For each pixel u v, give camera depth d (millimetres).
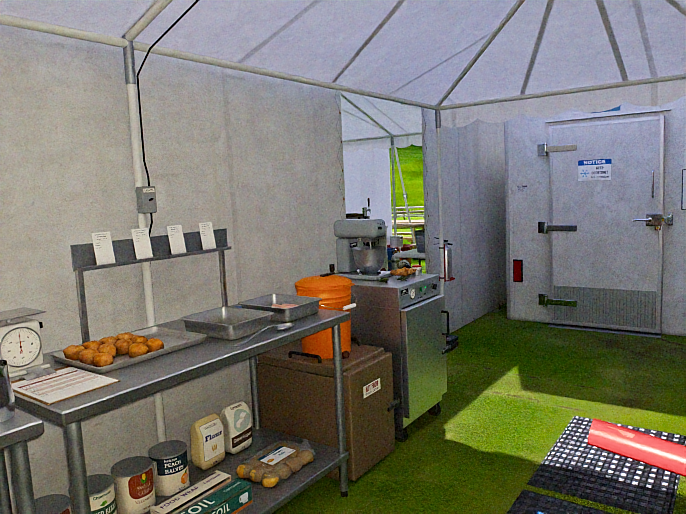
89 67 2370
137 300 2599
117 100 2484
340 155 3874
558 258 5512
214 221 2963
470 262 5796
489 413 3546
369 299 3155
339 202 3879
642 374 4104
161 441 2555
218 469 2526
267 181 3297
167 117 2707
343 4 2691
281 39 2828
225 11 2431
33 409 1584
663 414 3389
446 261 4951
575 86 4127
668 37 3377
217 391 3023
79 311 2177
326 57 3197
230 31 2601
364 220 3338
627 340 4990
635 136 4983
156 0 2203
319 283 2829
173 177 2749
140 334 2276
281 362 2924
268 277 3326
